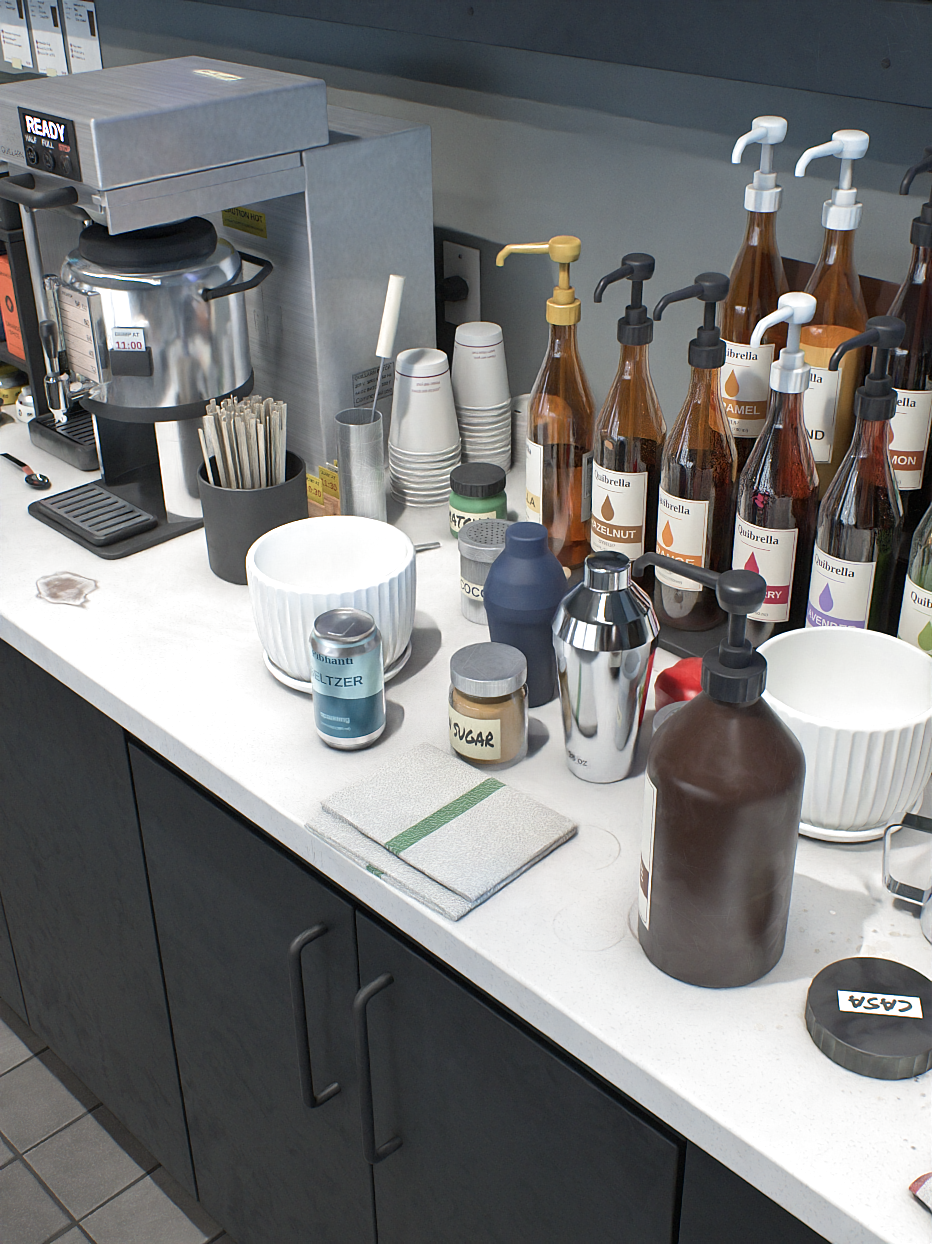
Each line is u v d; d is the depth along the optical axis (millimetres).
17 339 1989
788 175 1584
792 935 1127
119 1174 2072
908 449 1383
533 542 1329
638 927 1119
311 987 1425
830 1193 922
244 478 1605
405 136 1733
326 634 1301
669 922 1065
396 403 1759
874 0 1337
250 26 2160
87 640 1533
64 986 1989
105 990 1873
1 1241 1978
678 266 1738
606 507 1519
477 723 1292
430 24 1754
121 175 1491
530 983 1087
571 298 1497
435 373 1732
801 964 1100
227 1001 1591
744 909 1040
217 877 1494
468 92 1886
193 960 1620
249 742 1366
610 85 1716
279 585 1362
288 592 1357
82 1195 2042
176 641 1529
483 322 1829
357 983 1354
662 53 1526
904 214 1501
